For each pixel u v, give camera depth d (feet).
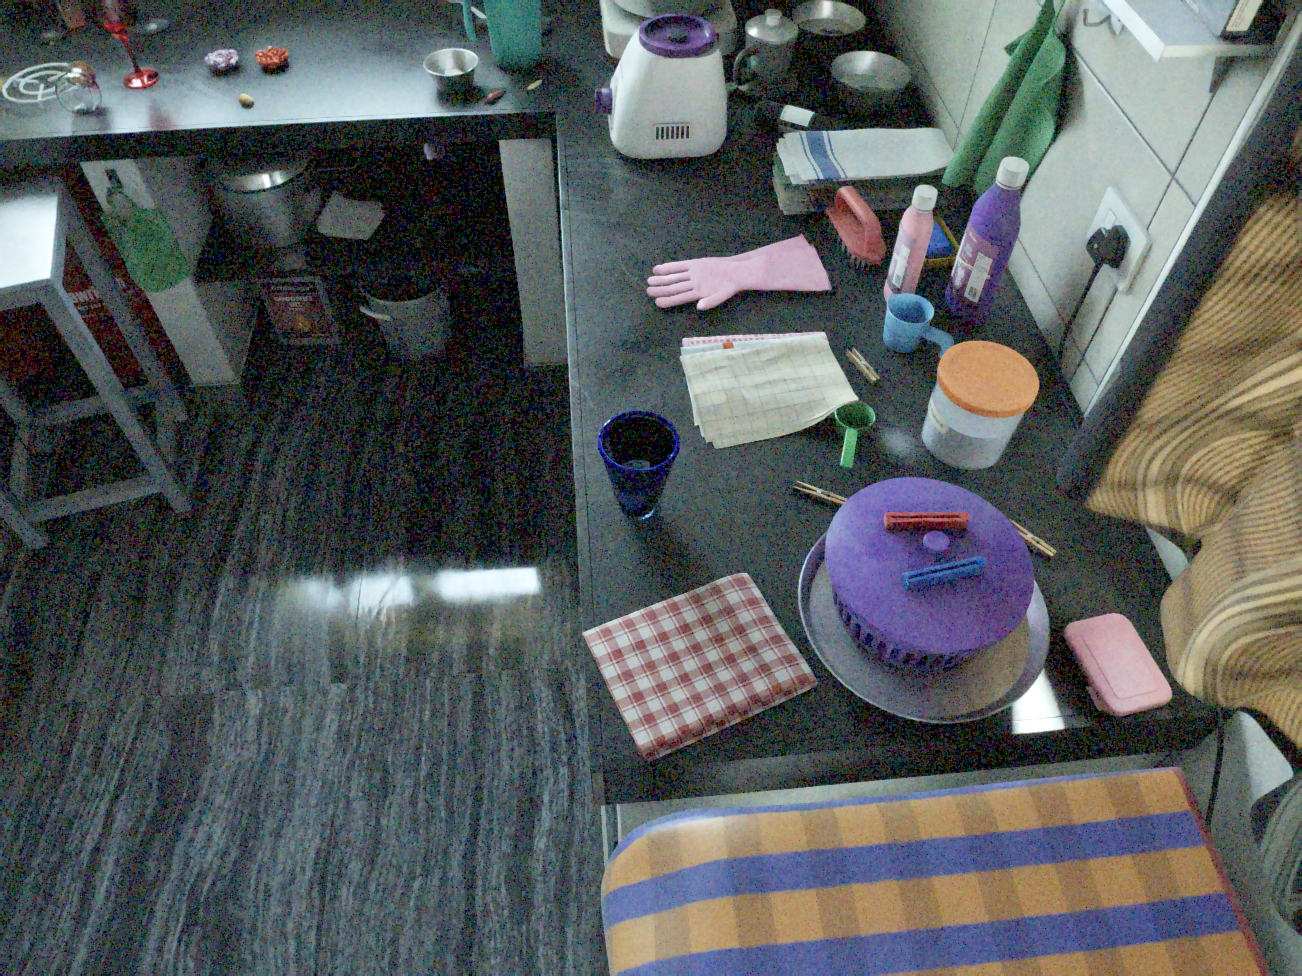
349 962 5.317
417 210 7.489
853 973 2.586
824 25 6.592
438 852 5.716
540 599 6.856
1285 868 2.670
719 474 4.159
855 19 6.544
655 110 5.397
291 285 7.958
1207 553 3.056
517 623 6.728
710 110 5.440
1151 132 3.723
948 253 5.041
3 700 6.284
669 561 3.867
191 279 6.945
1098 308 4.214
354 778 5.998
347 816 5.844
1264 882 3.363
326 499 7.402
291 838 5.751
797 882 2.734
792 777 3.538
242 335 7.945
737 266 4.986
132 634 6.622
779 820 2.858
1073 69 4.269
